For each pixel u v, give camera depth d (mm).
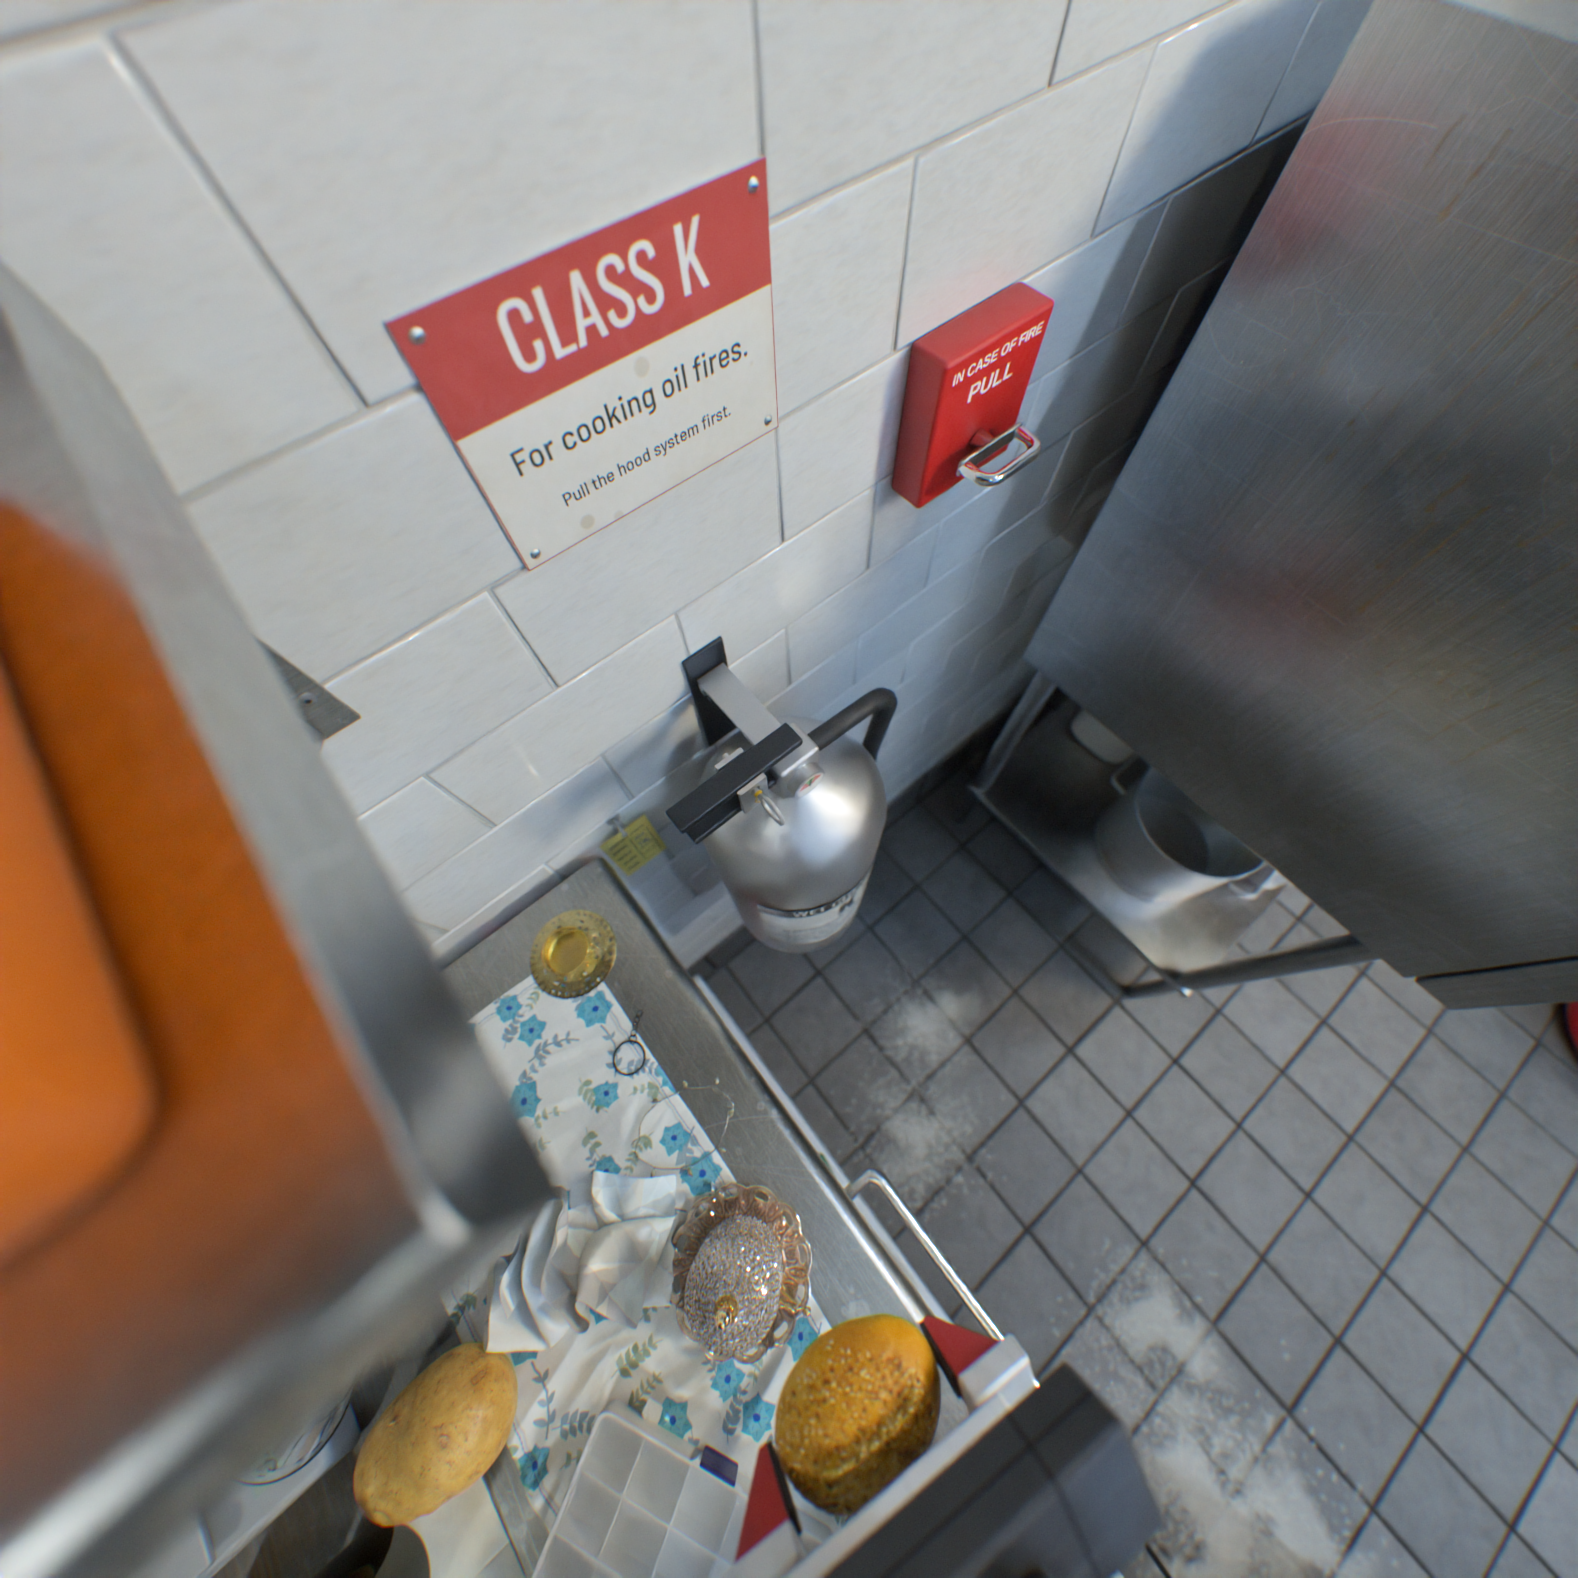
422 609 324
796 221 308
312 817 109
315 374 229
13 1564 59
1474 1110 1300
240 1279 67
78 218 172
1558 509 422
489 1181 83
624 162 245
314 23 175
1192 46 398
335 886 99
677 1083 528
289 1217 70
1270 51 451
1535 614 463
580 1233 481
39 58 153
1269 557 586
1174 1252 1211
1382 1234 1217
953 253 390
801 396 391
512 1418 414
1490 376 411
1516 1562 1031
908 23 277
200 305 199
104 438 145
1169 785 1305
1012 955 1447
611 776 564
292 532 260
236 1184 71
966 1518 170
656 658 484
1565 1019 1368
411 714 368
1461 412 431
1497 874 595
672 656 496
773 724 512
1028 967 1435
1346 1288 1183
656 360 310
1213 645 687
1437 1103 1307
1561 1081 1319
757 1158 504
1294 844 761
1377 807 649
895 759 1200
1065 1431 180
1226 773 778
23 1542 59
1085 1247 1217
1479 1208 1231
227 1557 388
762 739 468
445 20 190
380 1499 380
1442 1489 1068
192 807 91
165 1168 72
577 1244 476
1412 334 427
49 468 121
